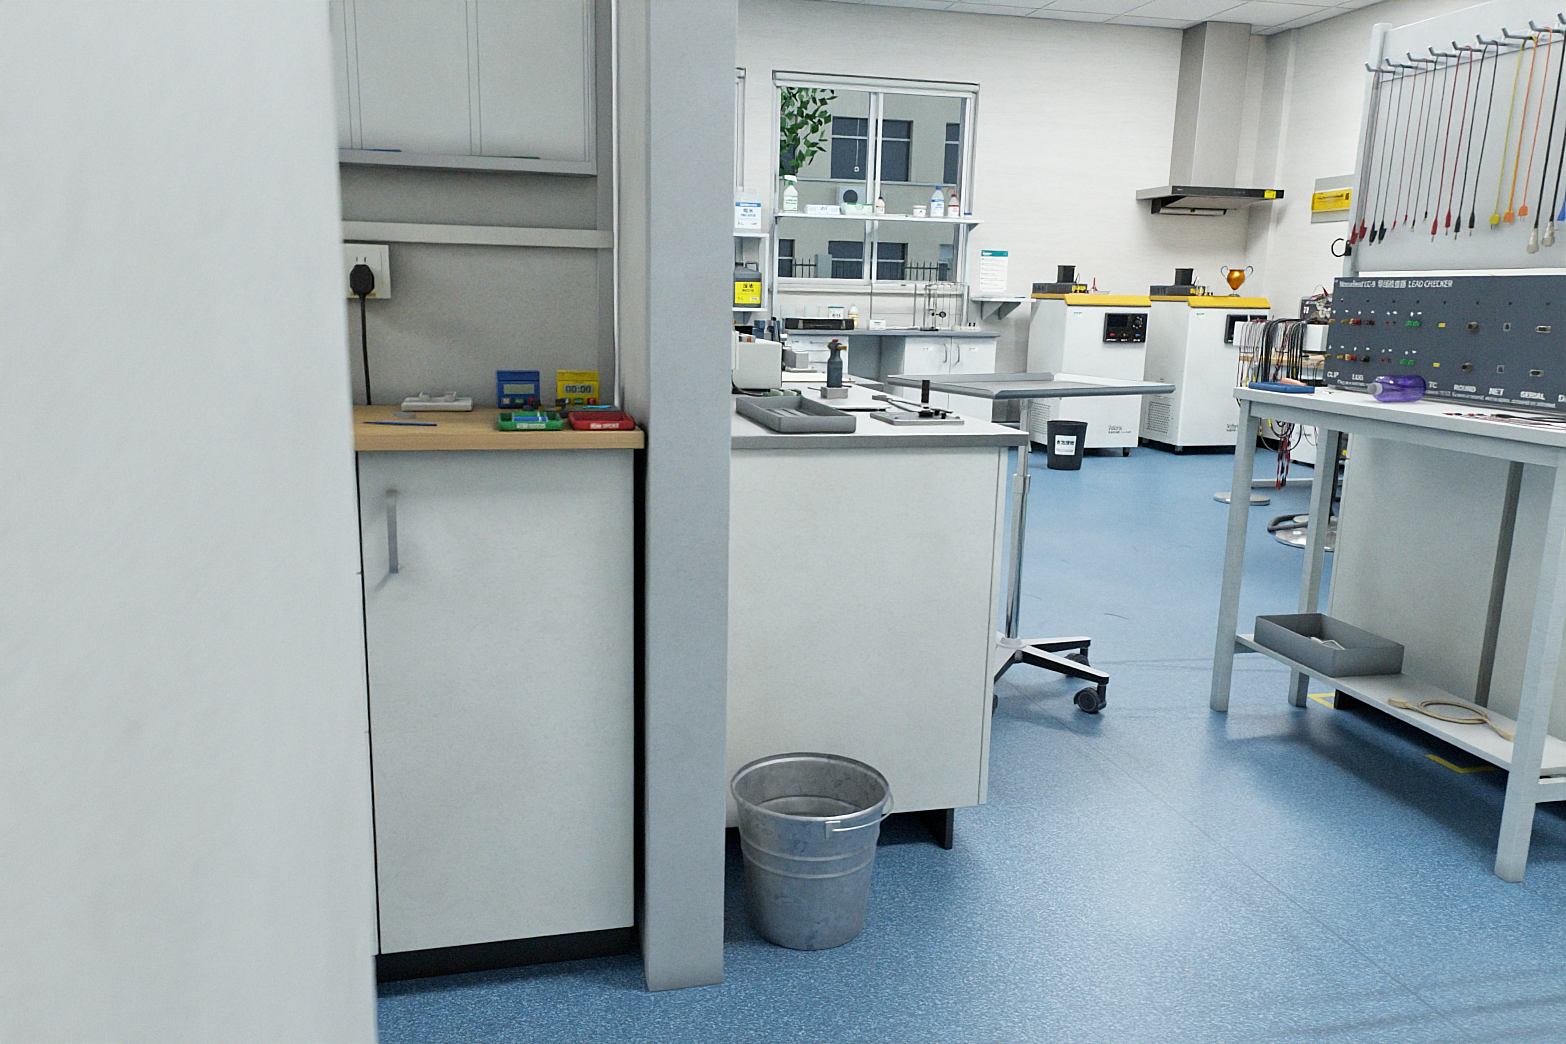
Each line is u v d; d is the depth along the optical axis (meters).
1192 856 2.344
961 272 8.419
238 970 0.265
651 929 1.829
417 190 1.934
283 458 0.336
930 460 2.169
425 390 2.000
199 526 0.239
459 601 1.701
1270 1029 1.799
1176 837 2.424
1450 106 2.658
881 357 8.272
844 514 2.150
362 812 0.505
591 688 1.775
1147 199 8.580
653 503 1.694
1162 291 8.382
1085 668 3.139
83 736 0.170
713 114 1.605
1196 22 8.164
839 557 2.165
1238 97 8.278
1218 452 8.498
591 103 1.955
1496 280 2.524
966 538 2.218
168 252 0.222
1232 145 8.341
